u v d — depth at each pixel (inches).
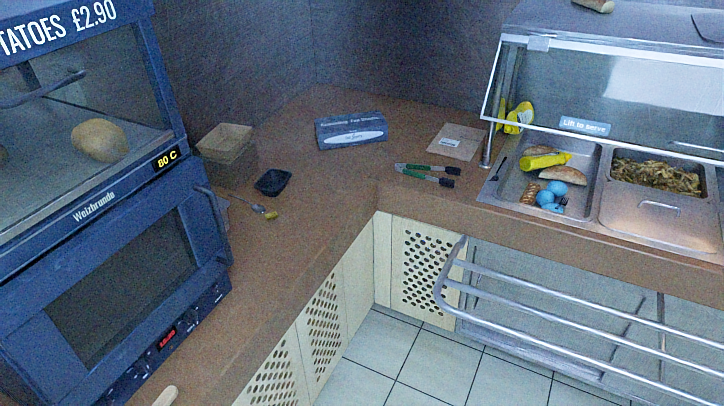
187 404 39.92
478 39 72.75
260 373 52.55
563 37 52.02
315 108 83.04
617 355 66.11
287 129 77.28
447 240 67.95
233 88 70.57
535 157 67.43
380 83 85.46
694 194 62.75
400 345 83.47
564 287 64.70
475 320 51.36
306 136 75.30
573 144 72.73
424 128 76.39
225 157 60.48
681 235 53.95
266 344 48.15
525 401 74.76
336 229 57.21
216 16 63.72
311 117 80.40
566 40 52.06
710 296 52.17
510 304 53.00
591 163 71.05
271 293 49.40
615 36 49.81
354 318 77.45
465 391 76.32
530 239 58.86
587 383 71.89
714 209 57.88
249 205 61.42
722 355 58.25
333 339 70.99
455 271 70.92
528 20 54.82
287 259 53.34
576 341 69.57
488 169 66.61
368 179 65.41
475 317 51.47
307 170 67.57
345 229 59.10
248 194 63.34
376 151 71.18
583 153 72.74
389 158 69.54
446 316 78.14
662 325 50.09
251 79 73.78
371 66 84.27
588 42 51.18
